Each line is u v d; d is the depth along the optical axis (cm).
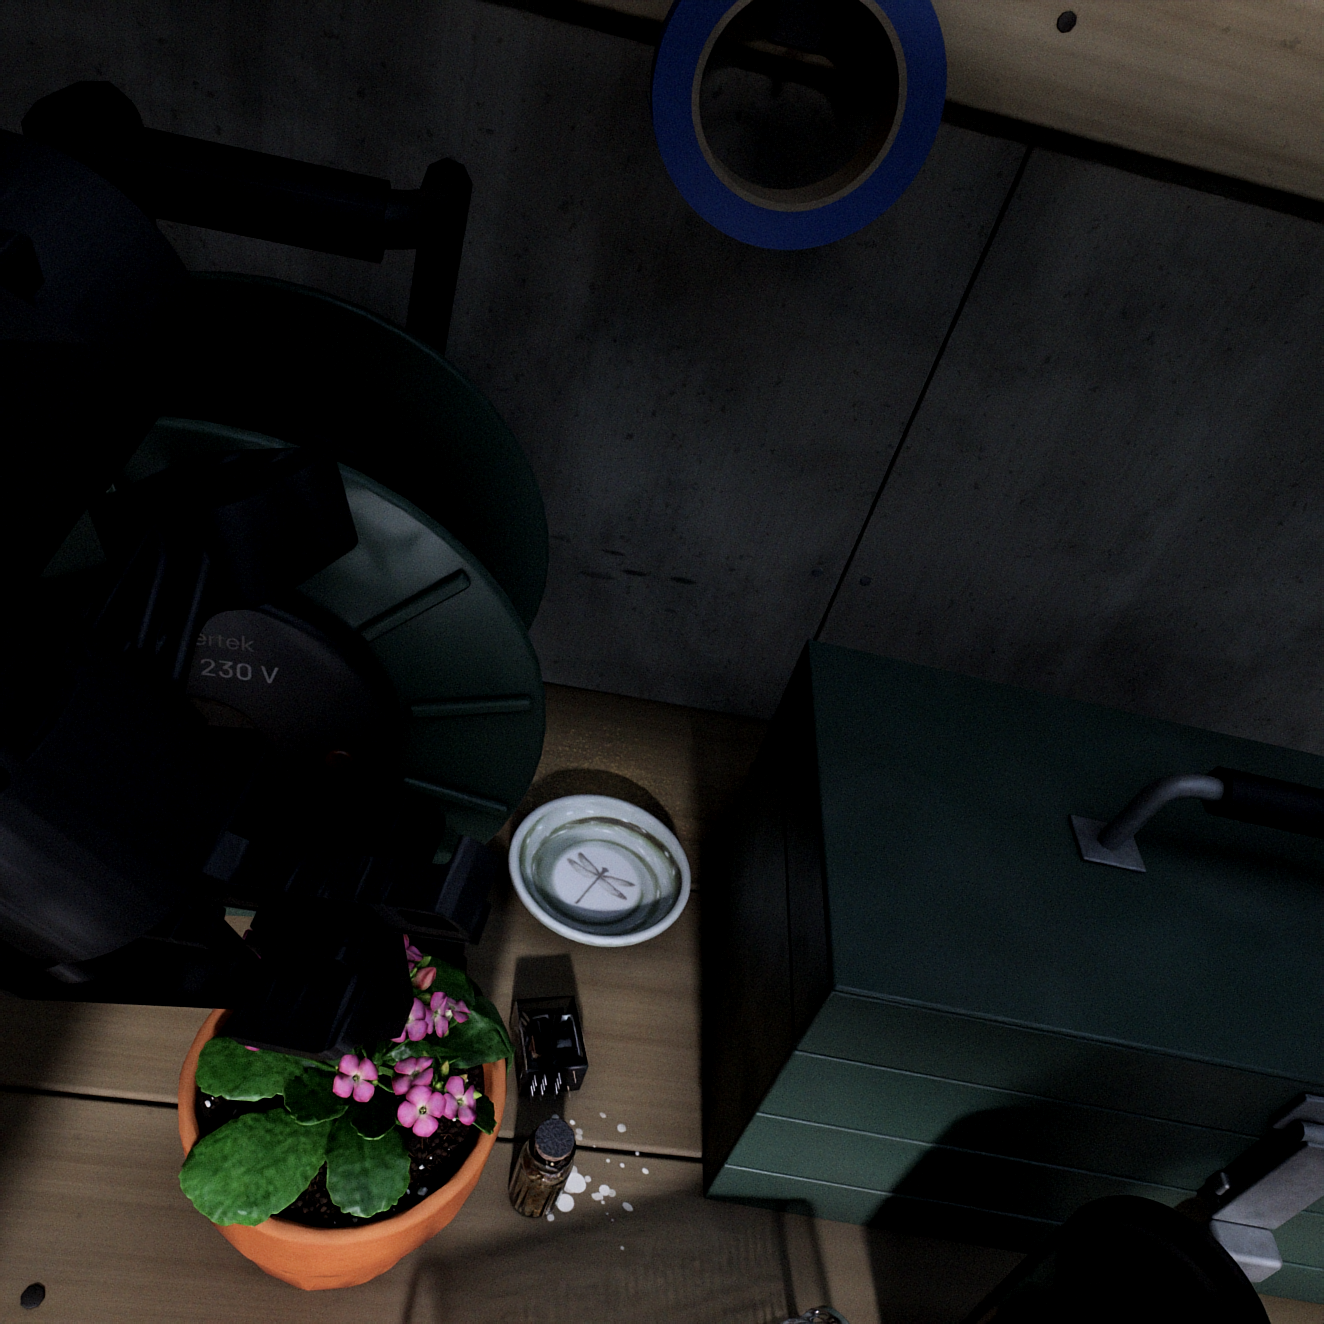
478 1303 43.0
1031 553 64.7
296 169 33.4
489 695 42.0
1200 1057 39.0
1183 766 51.5
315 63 47.6
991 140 49.9
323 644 38.4
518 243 52.7
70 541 36.4
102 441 20.7
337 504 27.7
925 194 51.4
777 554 64.6
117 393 20.7
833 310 55.0
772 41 45.3
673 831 63.6
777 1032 42.8
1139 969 41.4
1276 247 53.2
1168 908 44.2
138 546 24.7
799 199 45.0
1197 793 43.3
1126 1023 39.3
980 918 41.4
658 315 55.1
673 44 41.1
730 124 49.4
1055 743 50.5
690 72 41.7
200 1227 42.7
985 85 46.5
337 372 44.8
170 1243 42.1
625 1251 45.8
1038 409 58.7
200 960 30.6
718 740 70.3
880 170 43.9
